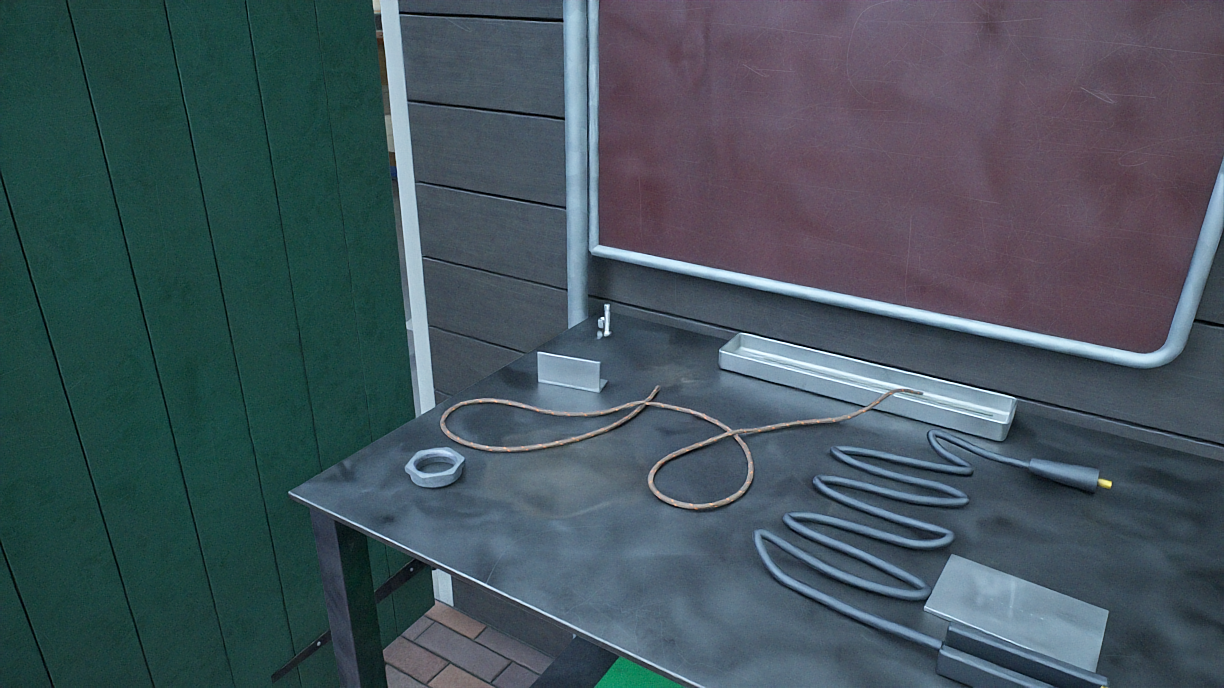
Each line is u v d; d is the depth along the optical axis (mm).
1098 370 951
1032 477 830
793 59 977
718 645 620
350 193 1348
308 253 1302
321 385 1385
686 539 735
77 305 1017
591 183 1182
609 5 1079
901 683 588
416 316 1549
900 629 621
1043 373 985
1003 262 931
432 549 719
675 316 1242
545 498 790
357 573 837
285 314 1289
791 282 1078
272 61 1174
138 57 1015
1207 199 811
